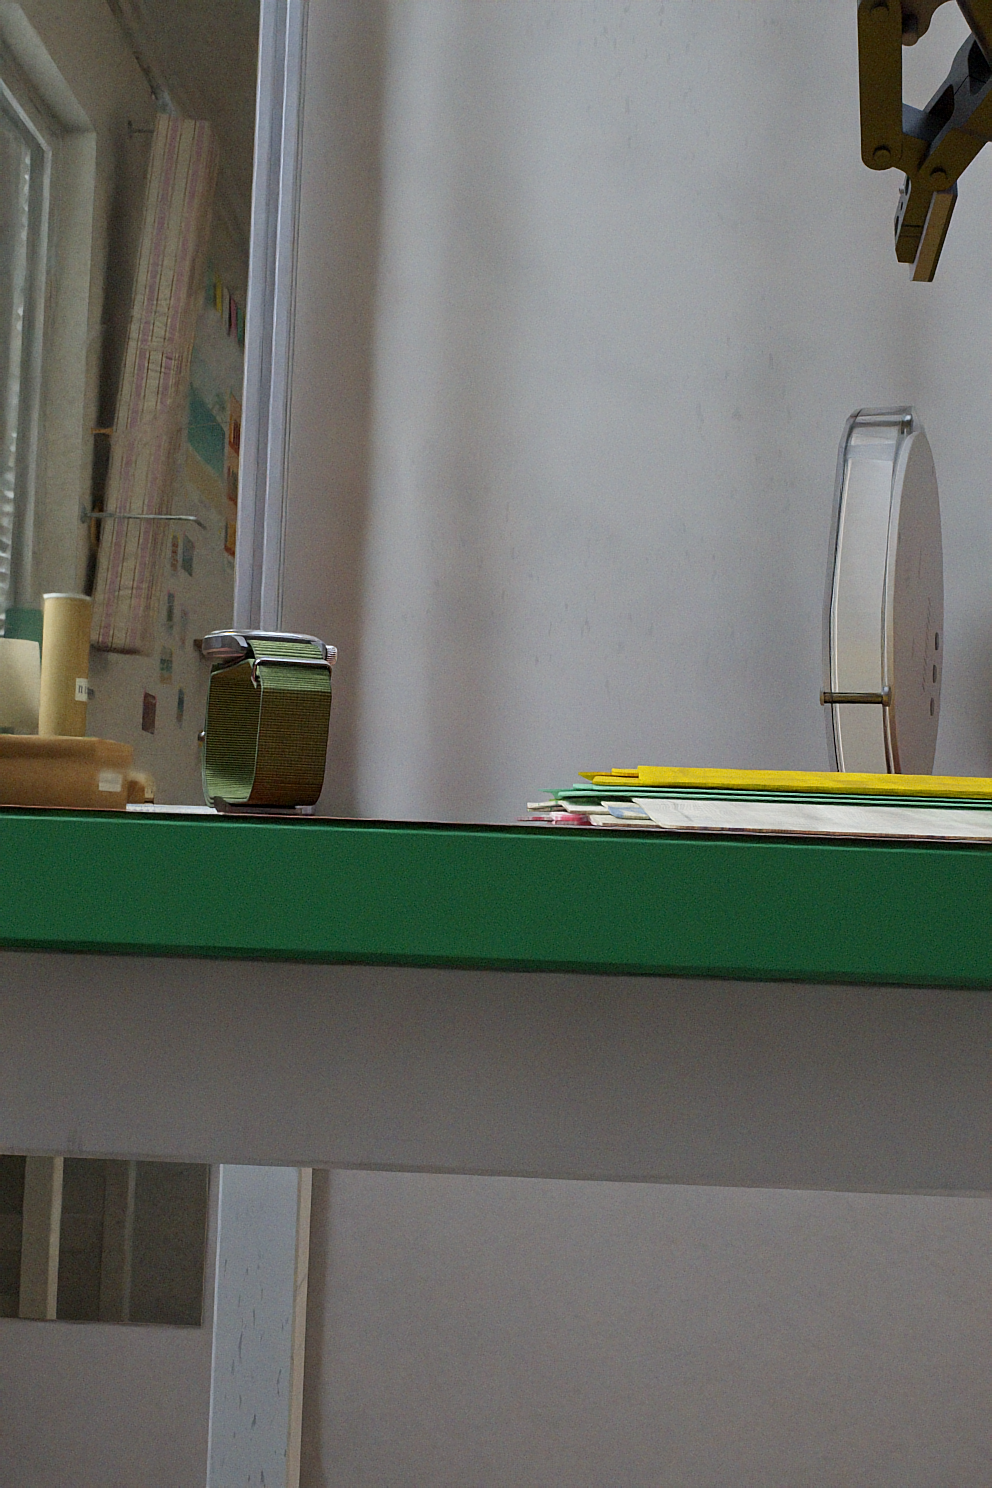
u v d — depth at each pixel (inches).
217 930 11.19
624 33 32.71
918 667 27.77
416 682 32.07
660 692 32.07
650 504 32.26
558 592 32.41
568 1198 53.66
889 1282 53.38
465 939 11.13
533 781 32.31
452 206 32.57
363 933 11.16
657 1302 53.47
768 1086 11.42
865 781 17.40
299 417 32.67
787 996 11.44
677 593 32.11
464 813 32.12
